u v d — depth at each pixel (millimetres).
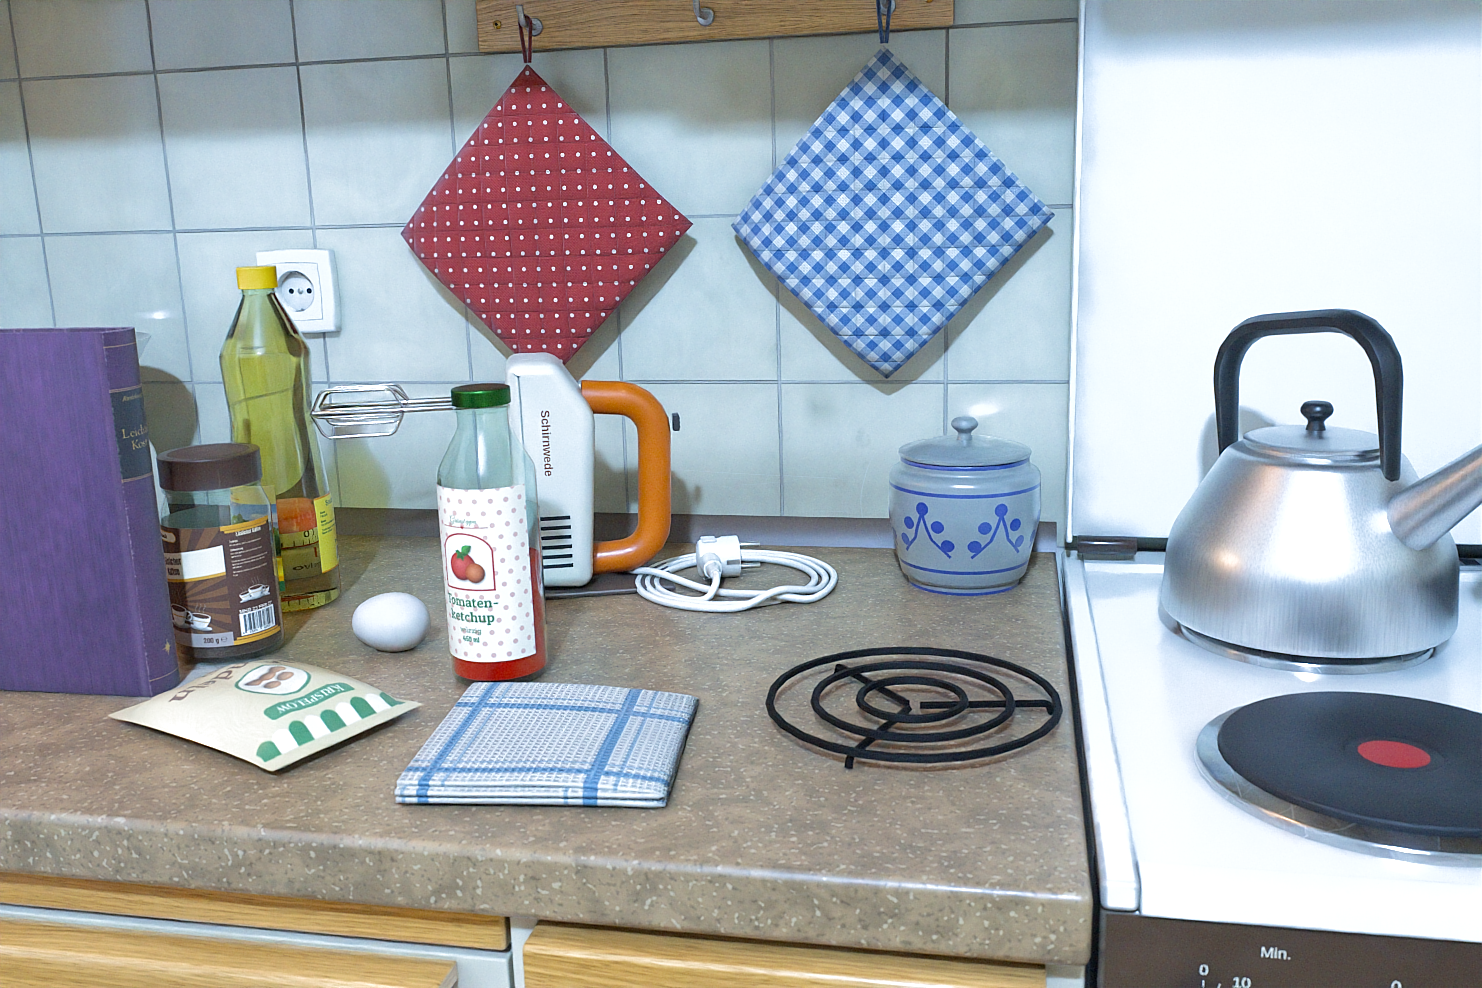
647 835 677
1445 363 1049
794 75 1142
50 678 901
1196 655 915
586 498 1066
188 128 1270
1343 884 605
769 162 1163
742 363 1208
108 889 749
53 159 1307
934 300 1119
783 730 803
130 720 832
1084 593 1044
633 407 1081
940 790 717
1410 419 1063
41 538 878
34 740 825
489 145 1171
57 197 1316
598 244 1167
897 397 1186
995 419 1172
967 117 1120
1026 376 1158
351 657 957
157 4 1249
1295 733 749
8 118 1308
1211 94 1044
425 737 810
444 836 683
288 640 999
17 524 879
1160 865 627
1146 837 665
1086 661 897
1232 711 799
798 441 1214
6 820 728
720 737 796
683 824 688
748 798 715
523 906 671
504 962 705
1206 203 1061
